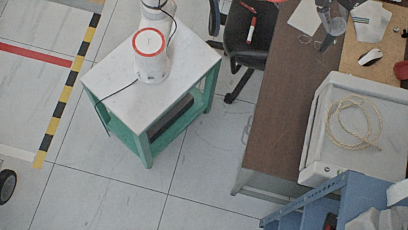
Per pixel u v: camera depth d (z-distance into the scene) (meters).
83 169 2.256
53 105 2.361
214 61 1.773
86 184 2.232
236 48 2.032
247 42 2.027
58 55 2.457
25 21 2.517
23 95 2.372
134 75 1.738
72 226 2.163
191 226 2.187
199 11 2.588
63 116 2.343
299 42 1.697
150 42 1.552
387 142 1.396
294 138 1.571
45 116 2.339
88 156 2.279
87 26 2.524
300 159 1.546
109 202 2.208
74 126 2.328
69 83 2.405
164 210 2.207
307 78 1.649
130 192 2.229
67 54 2.462
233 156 2.312
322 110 1.424
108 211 2.193
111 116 2.198
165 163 2.285
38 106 2.356
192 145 2.322
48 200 2.198
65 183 2.229
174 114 2.109
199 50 1.786
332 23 1.203
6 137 2.293
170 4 1.571
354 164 1.368
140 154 2.022
